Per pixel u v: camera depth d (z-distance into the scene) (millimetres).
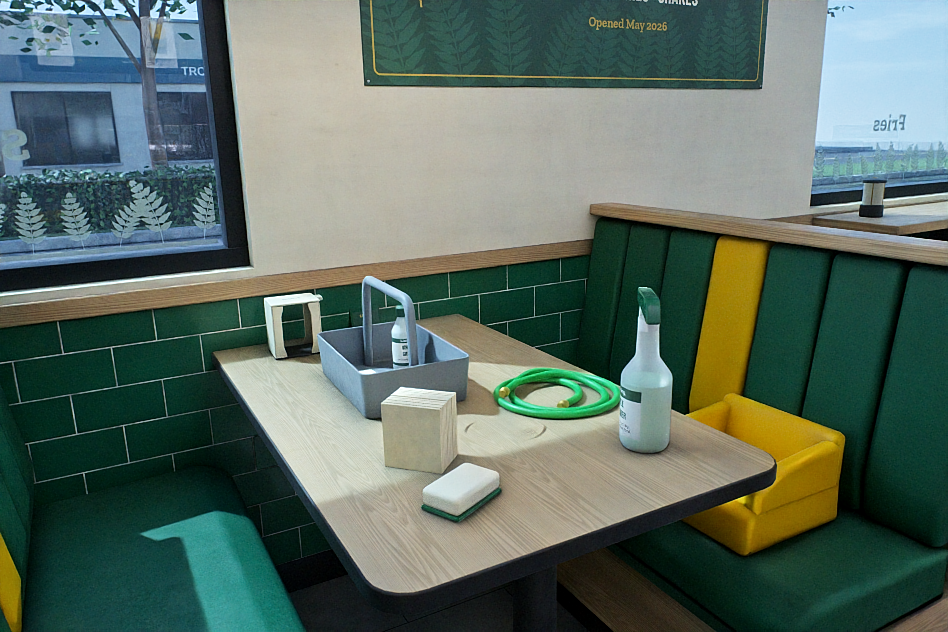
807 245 1621
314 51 1804
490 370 1638
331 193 1900
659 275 2053
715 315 1867
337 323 1974
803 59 2652
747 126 2584
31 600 1334
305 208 1875
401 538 970
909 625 1412
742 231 1773
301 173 1851
